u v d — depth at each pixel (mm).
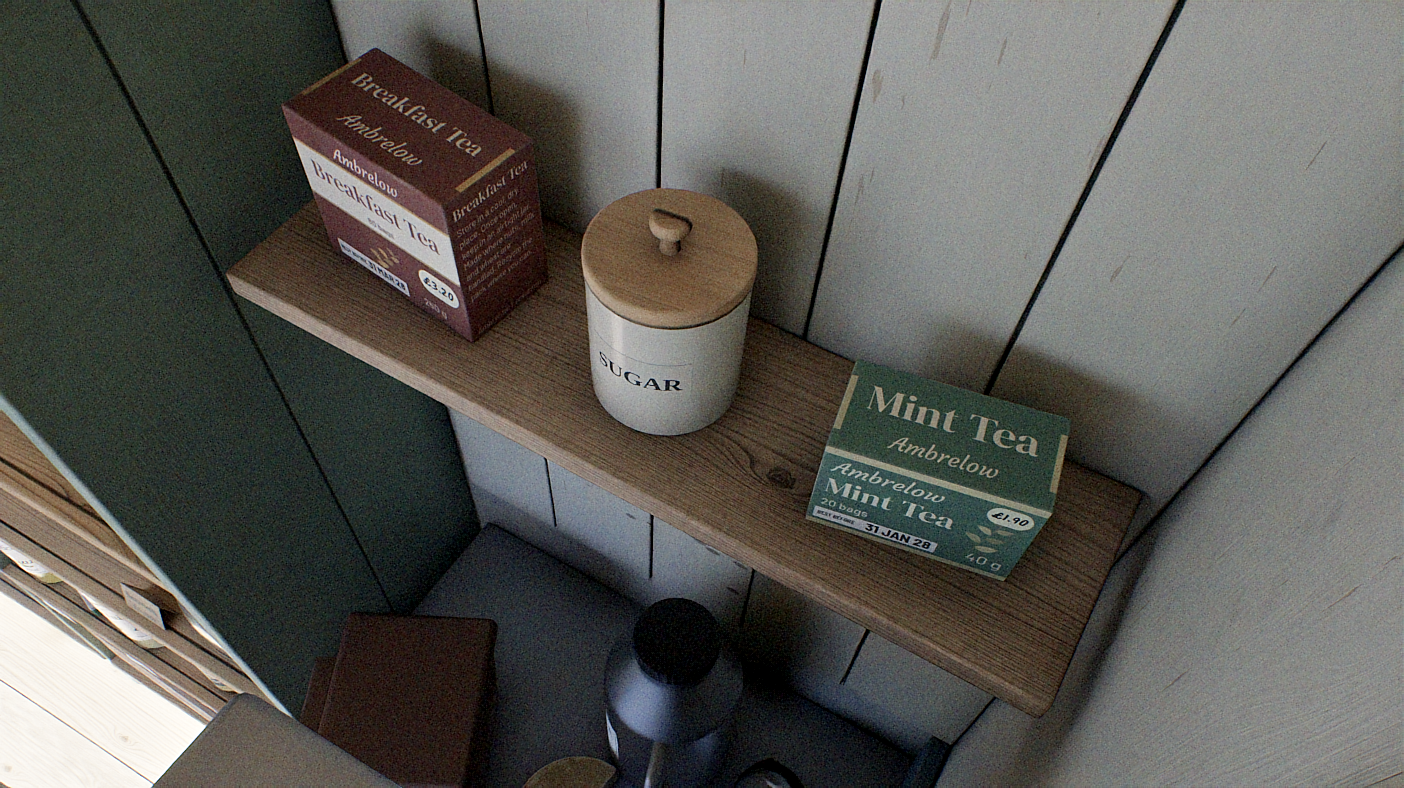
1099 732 476
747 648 1101
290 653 996
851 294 596
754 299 645
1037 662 533
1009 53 439
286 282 650
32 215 550
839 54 483
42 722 1985
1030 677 529
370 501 990
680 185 604
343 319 636
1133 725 427
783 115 527
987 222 509
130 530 724
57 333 596
